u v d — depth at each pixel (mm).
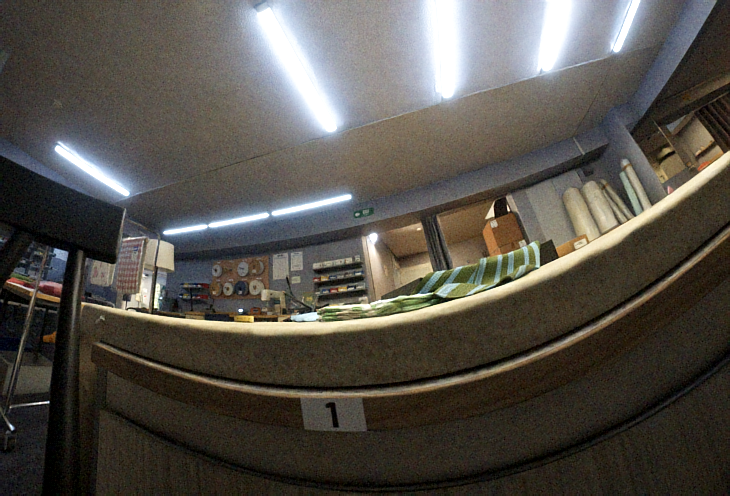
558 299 147
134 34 1228
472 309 167
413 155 2837
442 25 1564
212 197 2983
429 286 487
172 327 207
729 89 2593
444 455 113
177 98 1713
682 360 81
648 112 2457
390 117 2265
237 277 3758
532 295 157
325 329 189
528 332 142
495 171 3310
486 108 2374
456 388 119
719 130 2421
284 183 2917
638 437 60
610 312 122
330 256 3671
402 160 2884
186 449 125
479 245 6971
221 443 140
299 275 3599
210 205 3153
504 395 106
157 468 105
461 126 2546
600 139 3006
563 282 153
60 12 898
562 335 132
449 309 175
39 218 98
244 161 2449
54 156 1840
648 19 1570
